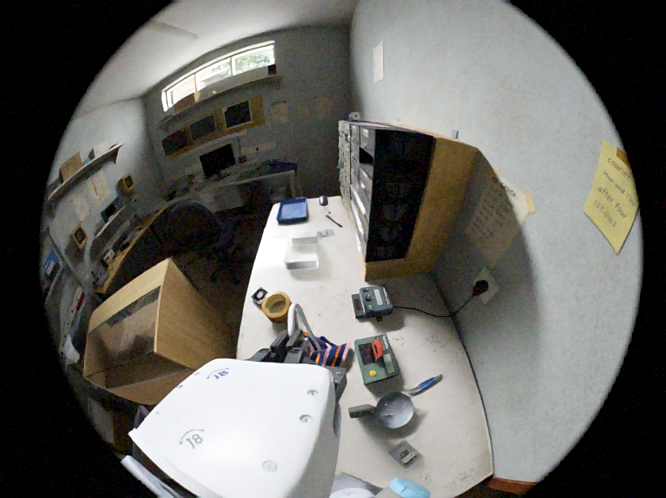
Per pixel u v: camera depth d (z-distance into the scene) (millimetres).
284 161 1911
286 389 69
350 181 699
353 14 552
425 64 341
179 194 1502
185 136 1335
